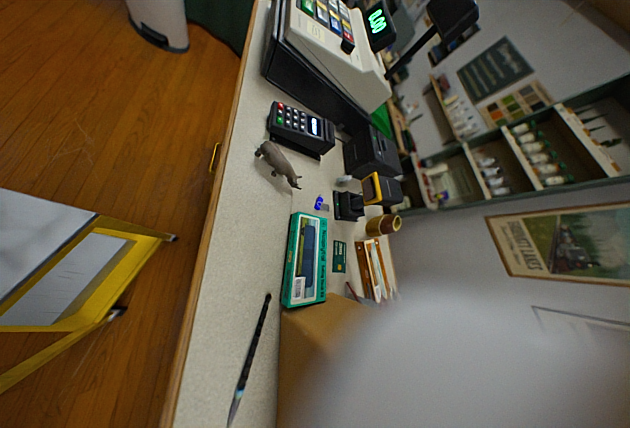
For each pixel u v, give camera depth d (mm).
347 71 396
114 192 729
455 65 1810
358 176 522
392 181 321
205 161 1021
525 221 1216
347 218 436
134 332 654
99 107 776
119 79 857
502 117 1411
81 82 761
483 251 1382
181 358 176
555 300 1063
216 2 1135
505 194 1210
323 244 316
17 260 212
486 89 1531
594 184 929
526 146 1152
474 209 1476
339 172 496
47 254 227
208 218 231
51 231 234
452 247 1566
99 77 807
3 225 212
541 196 1176
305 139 365
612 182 905
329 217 404
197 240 877
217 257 224
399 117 1925
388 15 440
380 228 457
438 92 1781
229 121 298
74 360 556
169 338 711
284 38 329
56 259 243
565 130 1072
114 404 581
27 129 627
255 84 369
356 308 251
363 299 323
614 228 939
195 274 204
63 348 394
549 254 1106
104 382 580
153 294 717
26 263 215
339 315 229
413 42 2334
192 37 1214
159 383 658
